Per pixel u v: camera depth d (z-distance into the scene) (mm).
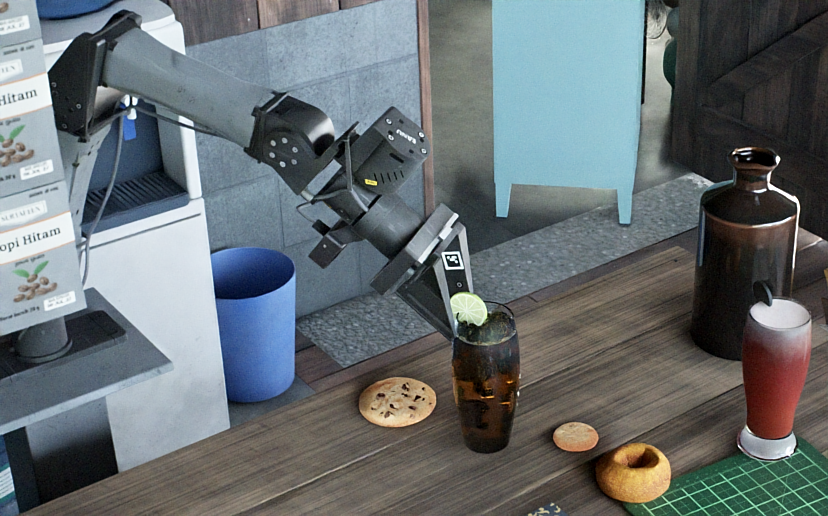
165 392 2953
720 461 1638
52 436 1769
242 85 1533
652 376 1782
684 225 4065
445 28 5343
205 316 2947
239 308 3137
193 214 2840
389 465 1616
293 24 3262
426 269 1601
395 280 1525
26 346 1734
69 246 1108
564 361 1805
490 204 4143
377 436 1661
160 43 1546
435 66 5024
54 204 1087
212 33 3139
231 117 1512
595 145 3937
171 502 1550
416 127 1522
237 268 3336
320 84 3370
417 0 3458
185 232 2842
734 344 1805
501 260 3866
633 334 1863
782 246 1755
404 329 3558
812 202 3971
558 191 4225
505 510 1554
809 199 3977
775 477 1611
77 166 1606
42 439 1761
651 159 4428
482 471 1611
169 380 2949
